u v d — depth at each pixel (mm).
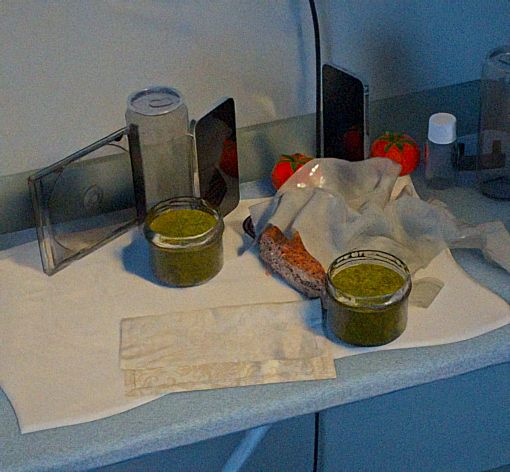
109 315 1357
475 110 1745
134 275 1411
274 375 1270
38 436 1217
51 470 1196
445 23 1680
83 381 1275
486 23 1700
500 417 2149
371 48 1666
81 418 1233
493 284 1374
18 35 1504
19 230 1624
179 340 1316
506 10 1699
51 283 1405
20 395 1262
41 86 1549
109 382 1272
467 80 1742
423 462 2151
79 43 1534
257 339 1312
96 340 1325
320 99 1643
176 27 1562
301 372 1272
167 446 1226
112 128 1612
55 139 1595
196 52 1590
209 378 1269
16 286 1402
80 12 1512
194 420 1228
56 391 1265
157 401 1250
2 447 1208
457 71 1729
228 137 1442
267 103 1663
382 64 1685
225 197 1477
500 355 1300
